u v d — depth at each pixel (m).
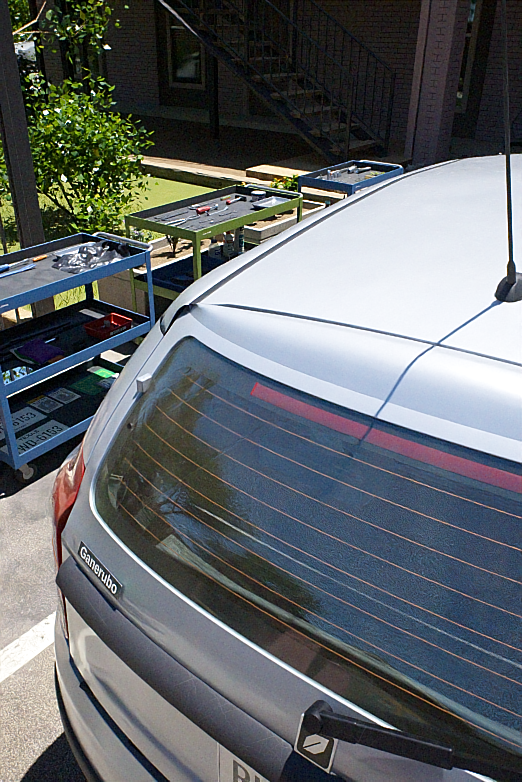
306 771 0.743
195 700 0.831
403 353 0.815
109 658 1.069
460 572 0.991
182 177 7.713
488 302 0.896
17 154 3.578
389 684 0.819
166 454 1.289
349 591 0.955
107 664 1.086
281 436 1.244
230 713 0.807
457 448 0.748
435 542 1.053
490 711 0.779
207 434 1.359
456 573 0.989
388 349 0.827
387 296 0.949
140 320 3.212
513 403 0.729
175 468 1.245
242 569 0.997
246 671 0.797
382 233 1.198
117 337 2.990
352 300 0.955
